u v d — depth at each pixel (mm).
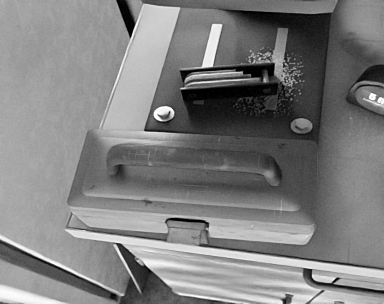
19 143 686
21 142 691
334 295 847
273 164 422
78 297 1005
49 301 872
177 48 609
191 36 616
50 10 719
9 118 652
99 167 473
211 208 444
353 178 529
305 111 545
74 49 818
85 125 911
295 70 574
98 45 917
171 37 624
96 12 886
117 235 523
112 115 601
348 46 618
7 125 649
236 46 601
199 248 512
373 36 622
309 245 497
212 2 421
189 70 556
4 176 660
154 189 455
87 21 853
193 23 627
